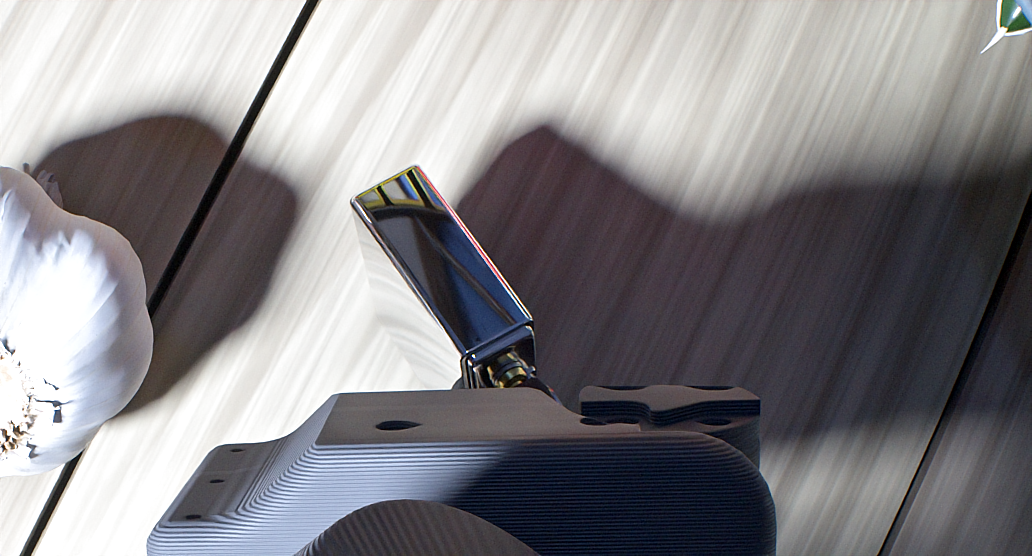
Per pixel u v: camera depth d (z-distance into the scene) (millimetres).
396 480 154
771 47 270
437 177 268
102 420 241
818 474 278
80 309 224
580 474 150
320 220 268
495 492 152
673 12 268
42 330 223
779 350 275
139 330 237
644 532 151
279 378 270
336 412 168
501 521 153
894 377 277
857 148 273
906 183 274
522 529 153
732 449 149
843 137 272
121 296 229
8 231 223
